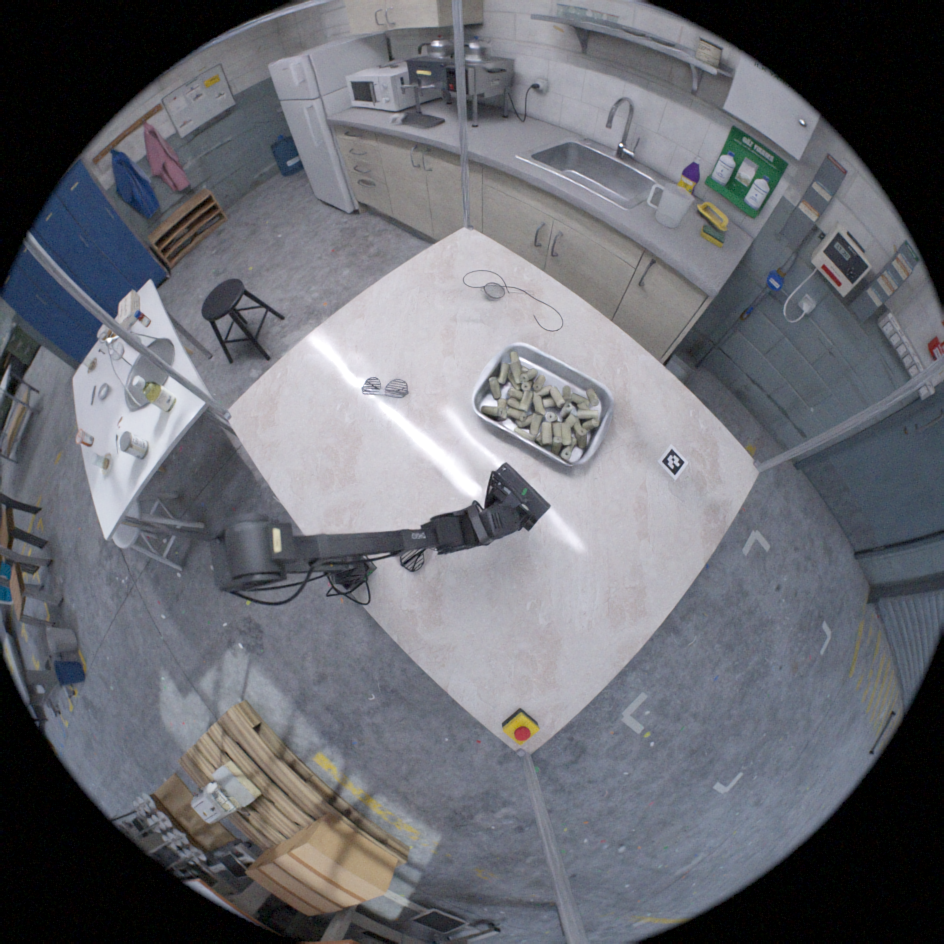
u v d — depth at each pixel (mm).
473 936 816
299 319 2005
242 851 994
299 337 1966
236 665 1481
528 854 1164
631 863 1071
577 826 1210
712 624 1482
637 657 1467
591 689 829
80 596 1541
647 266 1077
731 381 1750
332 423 1043
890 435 914
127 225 1532
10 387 2182
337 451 1019
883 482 1069
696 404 1033
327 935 489
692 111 722
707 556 909
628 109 916
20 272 693
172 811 1090
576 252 1319
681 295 1092
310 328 1980
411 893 1059
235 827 1149
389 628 890
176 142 1449
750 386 1646
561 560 926
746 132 627
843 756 1002
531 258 1549
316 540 478
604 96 923
